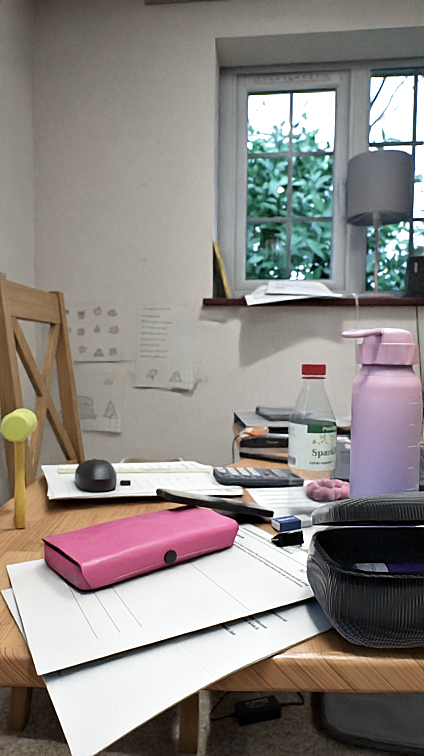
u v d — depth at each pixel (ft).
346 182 5.789
